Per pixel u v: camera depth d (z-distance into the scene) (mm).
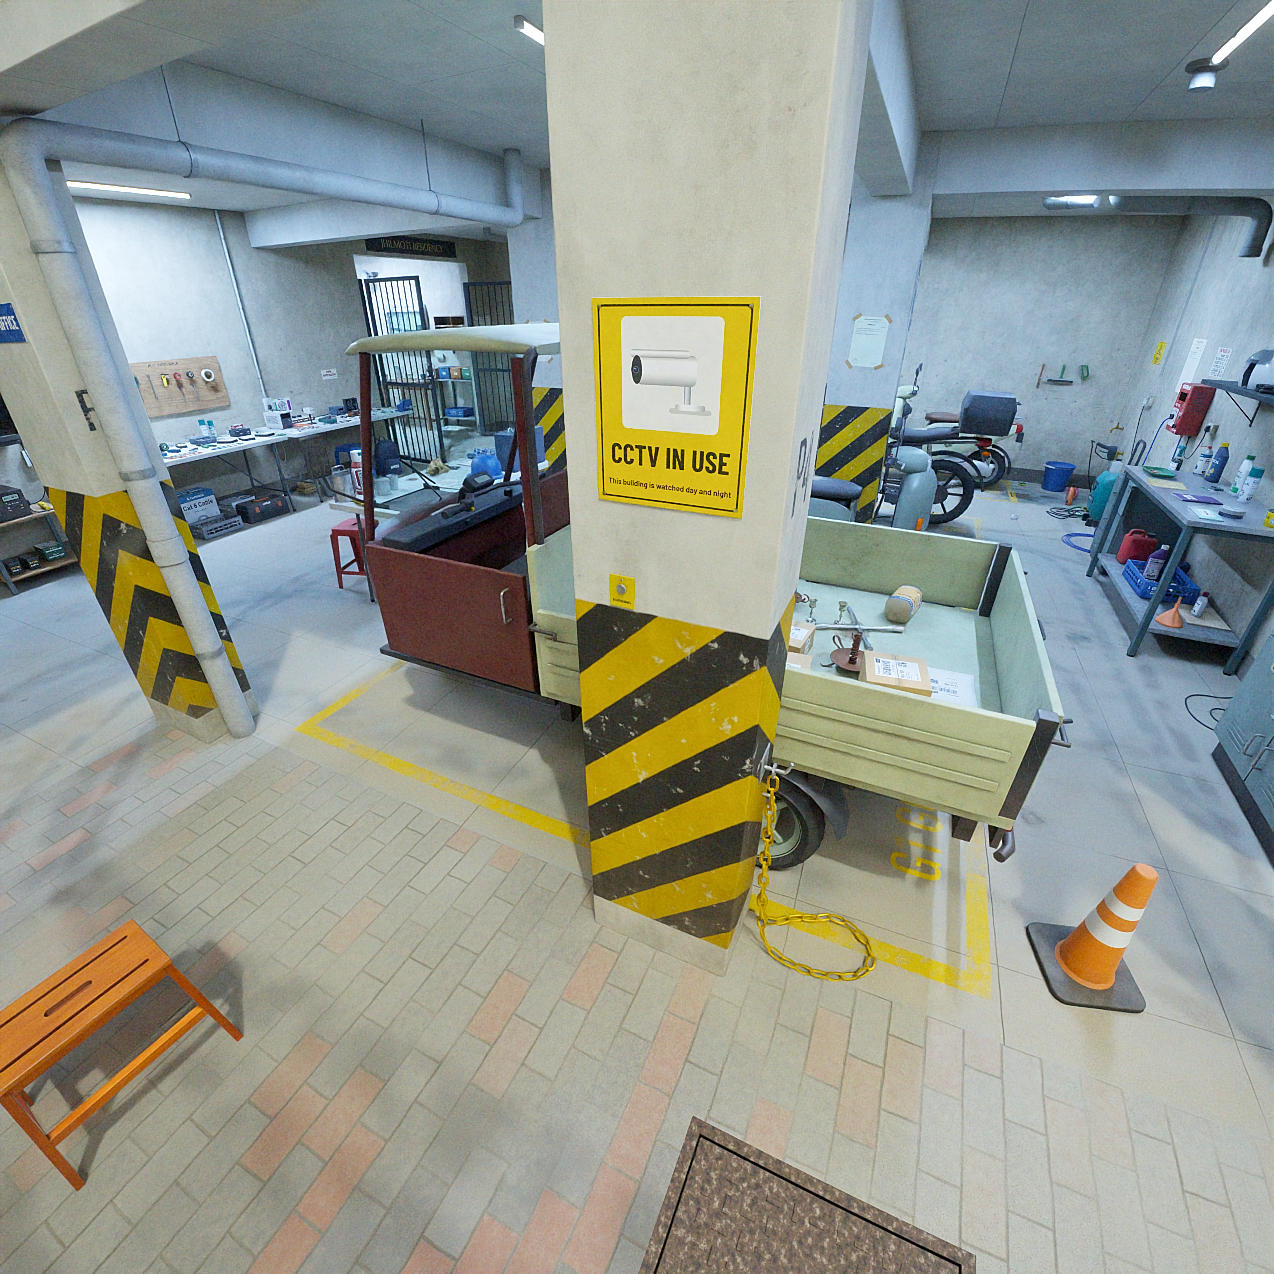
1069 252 5717
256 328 5760
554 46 849
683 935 1737
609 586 1268
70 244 1793
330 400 6695
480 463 3966
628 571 1229
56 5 1217
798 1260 1198
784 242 844
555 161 925
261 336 5823
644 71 818
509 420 9500
